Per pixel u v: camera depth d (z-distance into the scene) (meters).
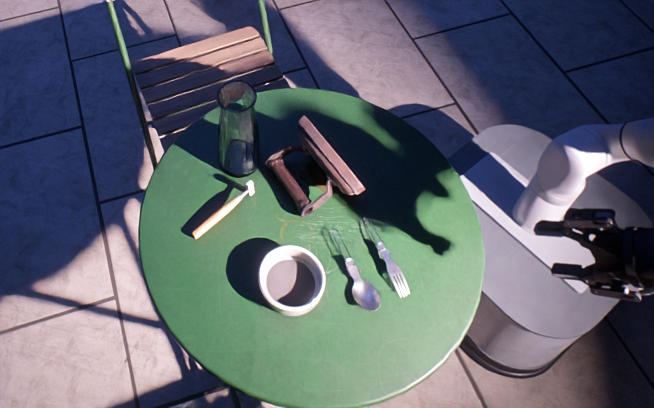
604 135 1.270
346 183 1.096
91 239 1.893
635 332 1.634
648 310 1.667
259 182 1.181
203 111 1.598
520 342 1.436
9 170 2.066
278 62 2.293
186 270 1.081
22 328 1.734
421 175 1.170
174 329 1.019
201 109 1.602
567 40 2.279
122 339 1.700
